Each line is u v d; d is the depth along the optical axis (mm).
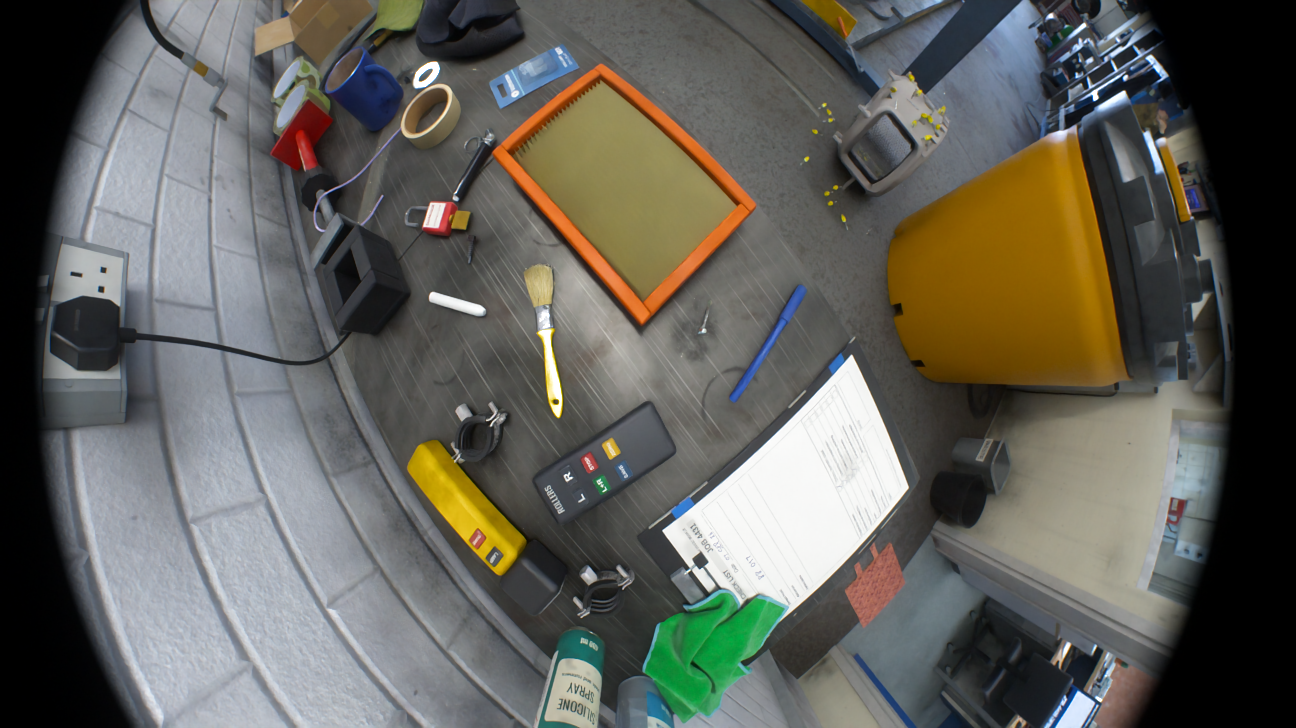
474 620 267
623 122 276
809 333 296
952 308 842
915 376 1195
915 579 1153
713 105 1240
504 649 269
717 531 284
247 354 151
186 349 102
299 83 252
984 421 1186
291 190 326
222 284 157
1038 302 470
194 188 124
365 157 305
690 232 271
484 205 301
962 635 1125
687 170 267
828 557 282
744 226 300
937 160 1245
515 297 297
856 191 1228
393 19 307
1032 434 861
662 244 272
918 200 1231
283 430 186
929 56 763
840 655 1063
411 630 195
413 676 163
